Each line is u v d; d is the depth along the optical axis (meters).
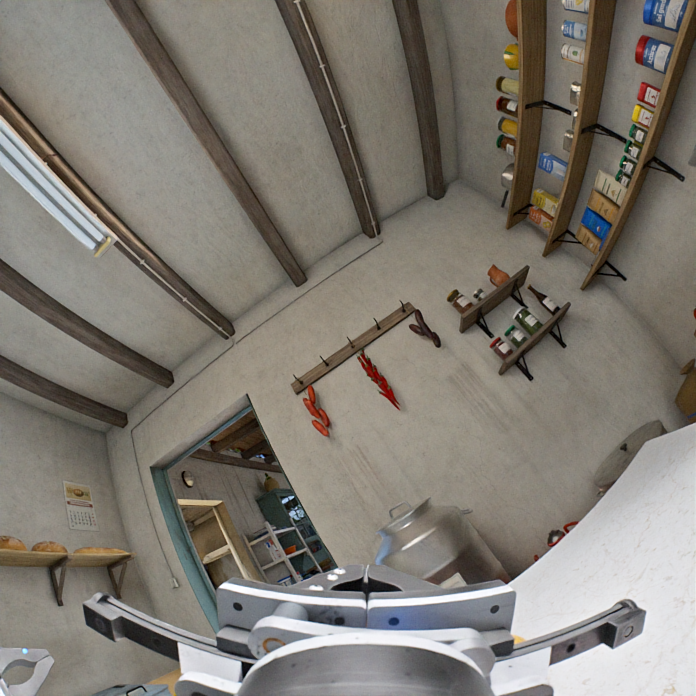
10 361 0.978
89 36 0.362
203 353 1.913
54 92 0.433
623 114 0.620
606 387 1.150
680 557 0.154
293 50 0.858
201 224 1.330
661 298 0.994
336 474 1.359
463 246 1.724
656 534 0.231
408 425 1.373
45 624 0.496
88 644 0.612
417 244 1.822
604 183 0.905
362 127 1.359
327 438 1.447
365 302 1.728
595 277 1.394
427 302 1.623
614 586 0.221
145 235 1.179
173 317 1.631
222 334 1.843
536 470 1.116
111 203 0.954
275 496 3.460
